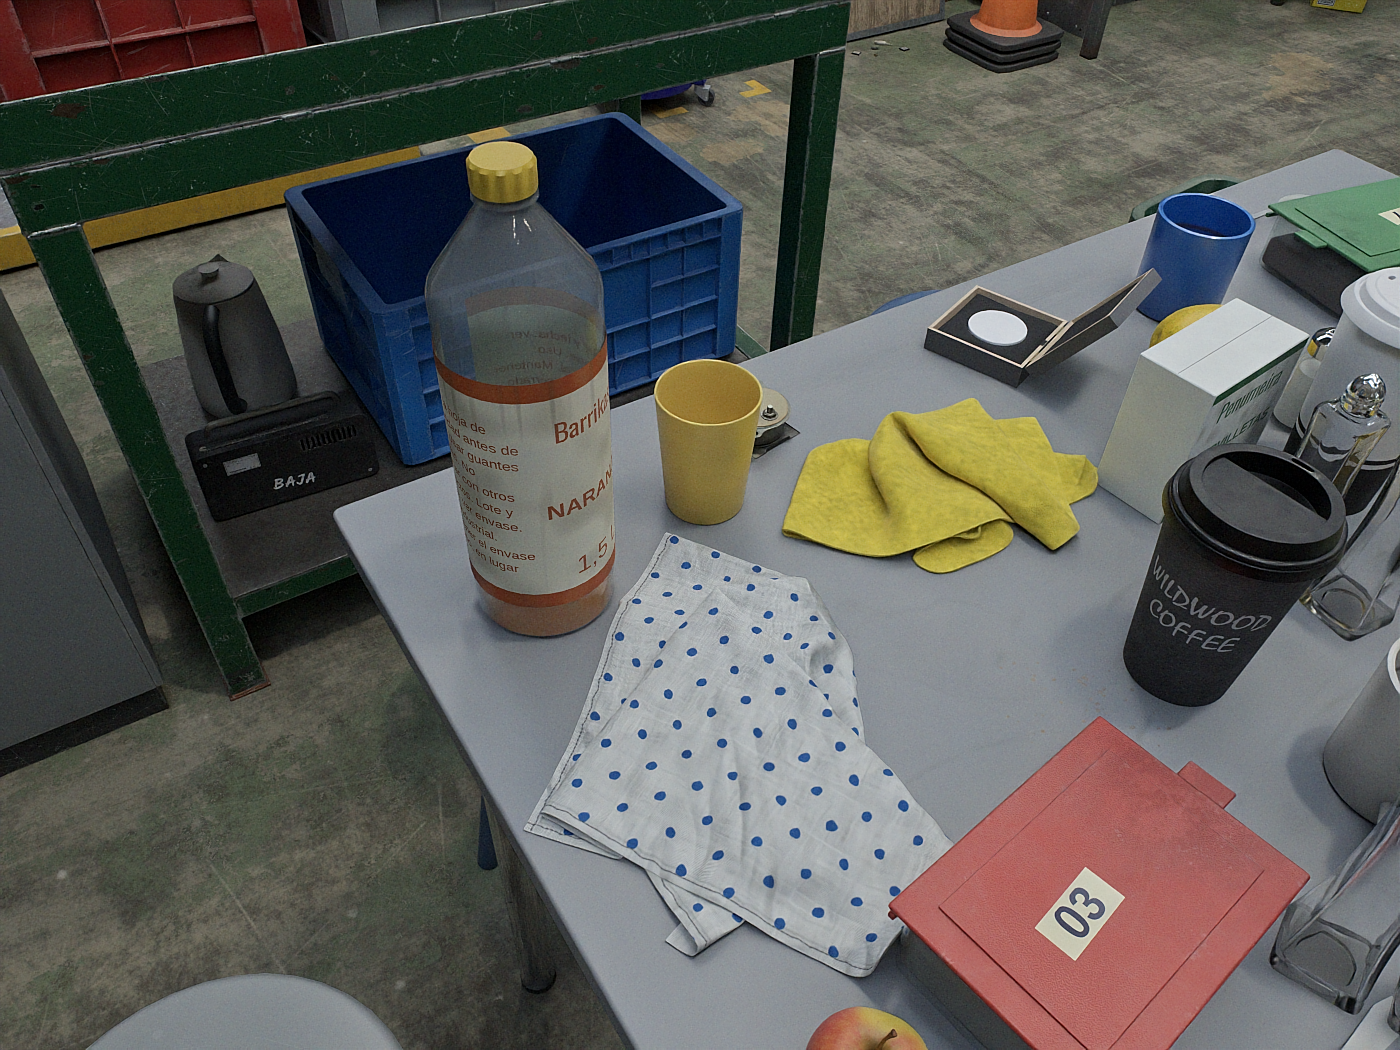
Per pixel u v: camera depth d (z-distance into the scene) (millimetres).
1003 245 2554
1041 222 2638
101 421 1996
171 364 1825
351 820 1438
